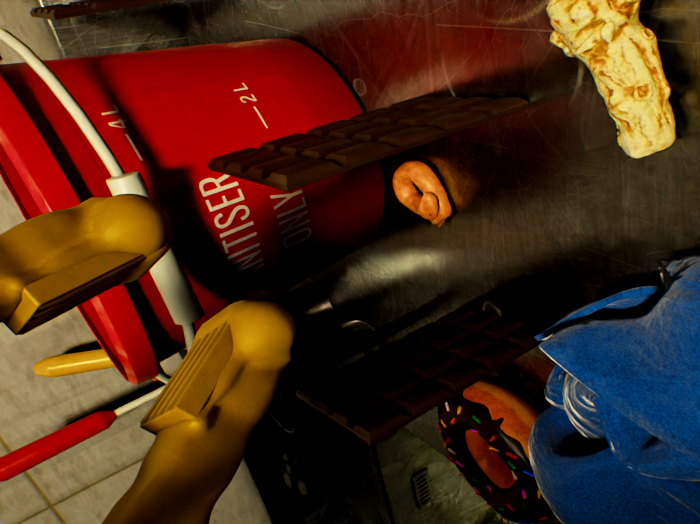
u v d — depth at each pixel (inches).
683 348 7.75
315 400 11.72
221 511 28.53
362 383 11.76
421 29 11.03
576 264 10.70
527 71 9.58
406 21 11.24
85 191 10.22
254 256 12.54
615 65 7.44
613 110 7.78
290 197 12.60
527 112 9.97
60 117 10.50
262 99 12.47
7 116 9.88
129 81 11.58
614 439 8.39
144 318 11.39
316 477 30.63
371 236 15.66
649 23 7.70
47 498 23.10
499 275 12.61
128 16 18.40
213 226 11.59
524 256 11.70
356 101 13.65
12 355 20.51
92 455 23.57
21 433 21.63
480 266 12.99
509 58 9.74
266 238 12.53
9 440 21.46
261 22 15.55
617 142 8.88
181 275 10.32
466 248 13.08
